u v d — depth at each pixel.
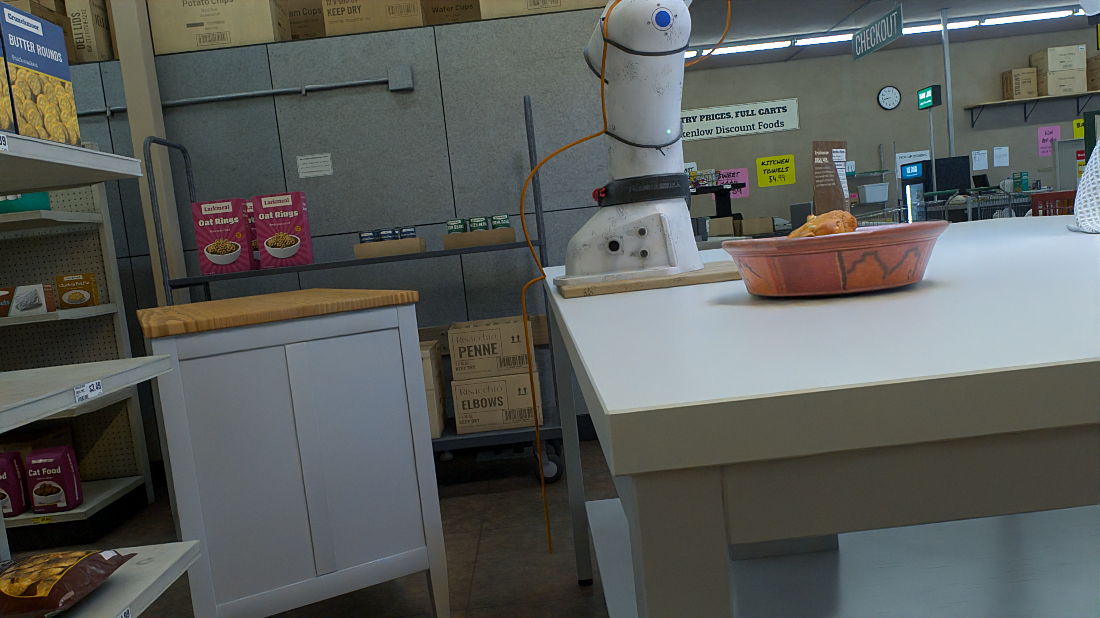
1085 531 1.763
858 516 0.387
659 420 0.371
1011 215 7.881
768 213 12.022
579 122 3.751
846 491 0.386
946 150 11.963
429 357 3.204
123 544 3.110
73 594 1.222
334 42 3.702
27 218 3.048
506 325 3.234
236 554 1.873
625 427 0.371
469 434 3.250
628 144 1.124
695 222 3.908
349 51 3.707
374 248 3.244
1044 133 11.955
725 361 0.466
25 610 1.193
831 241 0.696
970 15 10.132
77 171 1.309
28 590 1.204
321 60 3.710
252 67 3.709
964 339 0.453
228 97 3.694
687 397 0.381
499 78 3.727
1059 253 0.934
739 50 10.270
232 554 1.869
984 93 11.889
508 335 3.238
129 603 1.266
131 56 3.543
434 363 3.305
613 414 0.370
